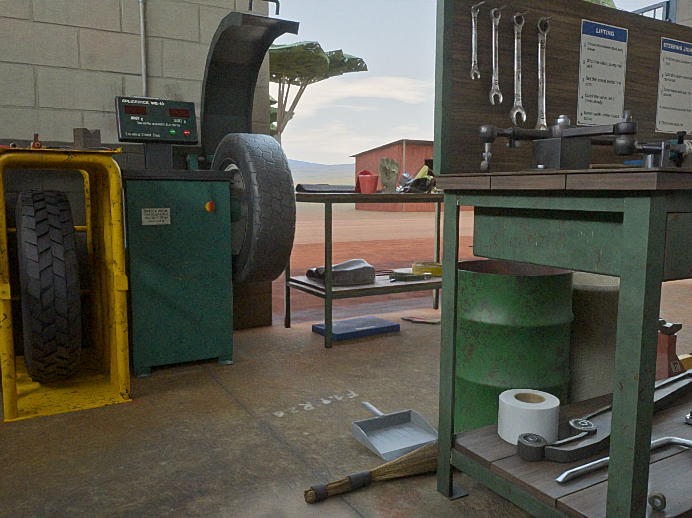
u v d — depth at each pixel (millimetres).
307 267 6242
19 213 2239
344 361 2816
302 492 1597
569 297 1893
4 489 1605
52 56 2825
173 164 3164
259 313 3507
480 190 1401
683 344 3157
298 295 4594
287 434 1974
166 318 2624
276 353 2947
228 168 2890
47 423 2057
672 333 2311
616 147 1186
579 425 1552
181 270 2635
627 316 1077
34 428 2014
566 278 1861
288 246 2656
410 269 3859
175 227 2602
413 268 3640
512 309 1821
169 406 2223
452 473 1622
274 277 2800
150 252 2559
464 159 1515
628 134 1177
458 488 1613
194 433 1979
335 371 2660
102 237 2557
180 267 2631
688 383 1900
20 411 2151
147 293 2571
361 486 1601
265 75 3370
